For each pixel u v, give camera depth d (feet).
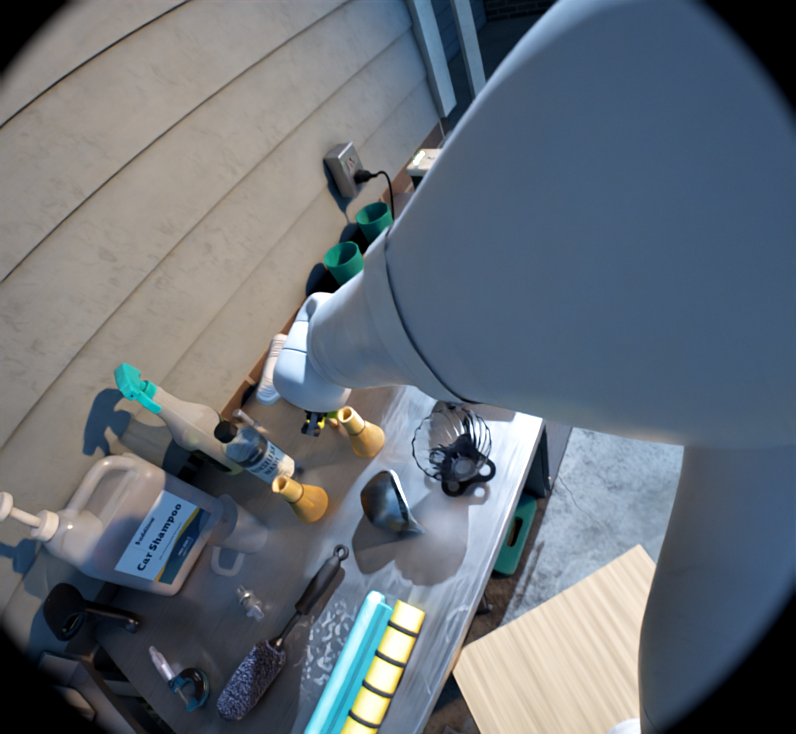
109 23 1.719
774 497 0.359
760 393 0.169
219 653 1.947
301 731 1.623
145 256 2.192
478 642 1.827
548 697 1.598
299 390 1.069
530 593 3.997
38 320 1.815
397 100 3.758
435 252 0.324
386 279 0.424
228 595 2.129
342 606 1.917
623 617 1.687
